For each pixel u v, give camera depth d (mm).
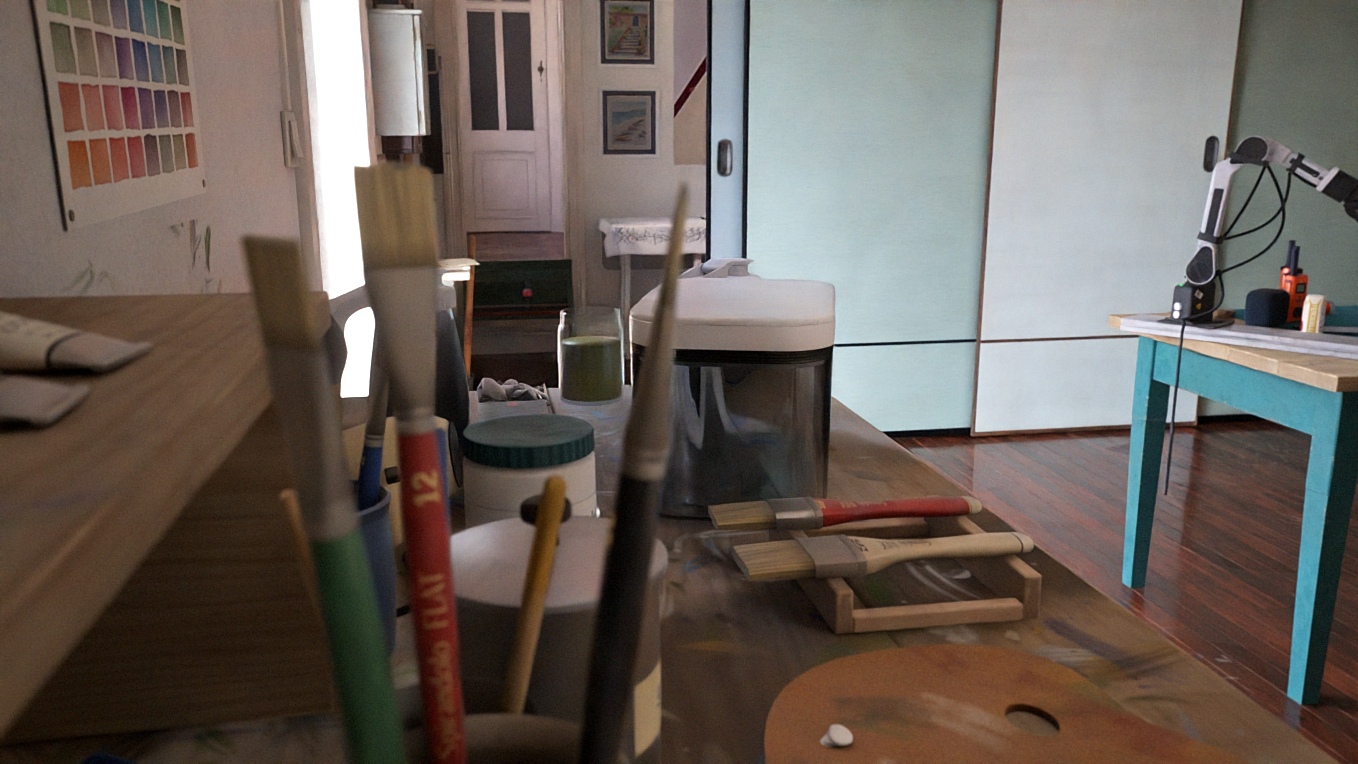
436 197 6074
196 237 1165
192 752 572
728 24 4028
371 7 3259
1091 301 4463
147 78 1007
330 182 2836
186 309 512
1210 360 2633
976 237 4348
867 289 4315
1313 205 4580
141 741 581
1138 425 2919
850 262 4278
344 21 2759
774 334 843
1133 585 3004
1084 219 4379
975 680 633
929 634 702
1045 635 702
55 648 206
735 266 1216
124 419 311
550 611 450
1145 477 2929
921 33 4131
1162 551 3272
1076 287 4438
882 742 568
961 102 4217
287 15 1739
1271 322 2681
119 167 918
